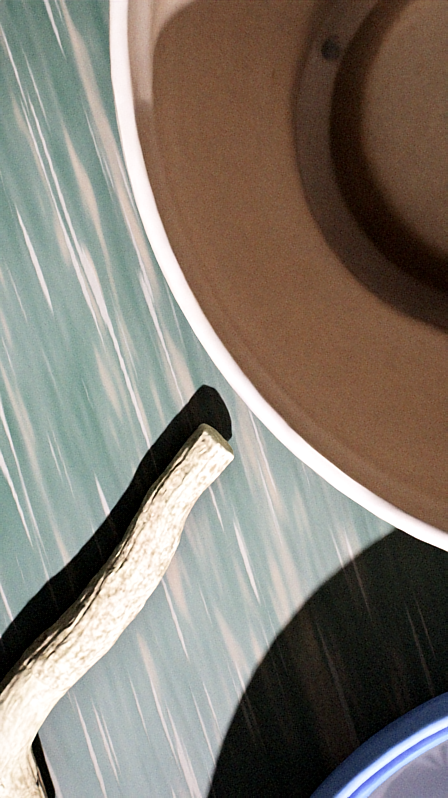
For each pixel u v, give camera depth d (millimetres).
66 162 293
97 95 292
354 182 284
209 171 245
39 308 295
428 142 278
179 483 287
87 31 291
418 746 289
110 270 294
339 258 288
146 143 193
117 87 186
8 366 295
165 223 191
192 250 203
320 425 205
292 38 272
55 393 296
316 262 273
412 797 300
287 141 276
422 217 279
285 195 273
